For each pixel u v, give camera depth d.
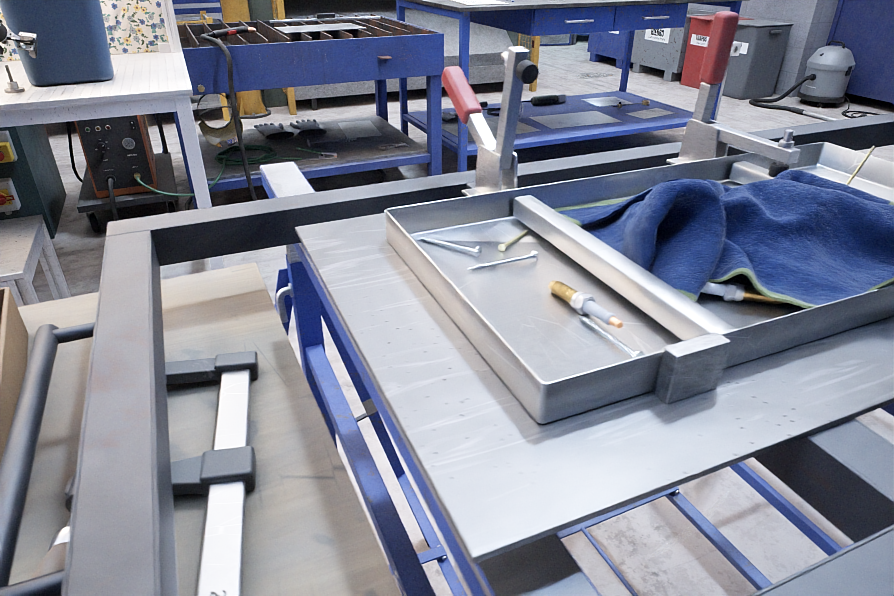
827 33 5.146
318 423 0.501
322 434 0.489
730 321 0.436
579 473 0.314
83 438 0.343
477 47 5.516
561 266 0.511
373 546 0.398
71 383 0.546
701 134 0.714
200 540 0.402
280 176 0.849
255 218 0.629
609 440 0.334
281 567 0.385
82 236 2.799
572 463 0.320
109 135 2.653
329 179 3.466
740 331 0.376
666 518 1.422
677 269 0.459
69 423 0.500
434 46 2.918
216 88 2.623
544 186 0.601
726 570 1.303
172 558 0.309
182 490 0.424
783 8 5.212
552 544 0.329
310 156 3.128
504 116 0.577
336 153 3.098
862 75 4.971
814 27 5.056
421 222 0.566
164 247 0.606
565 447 0.330
